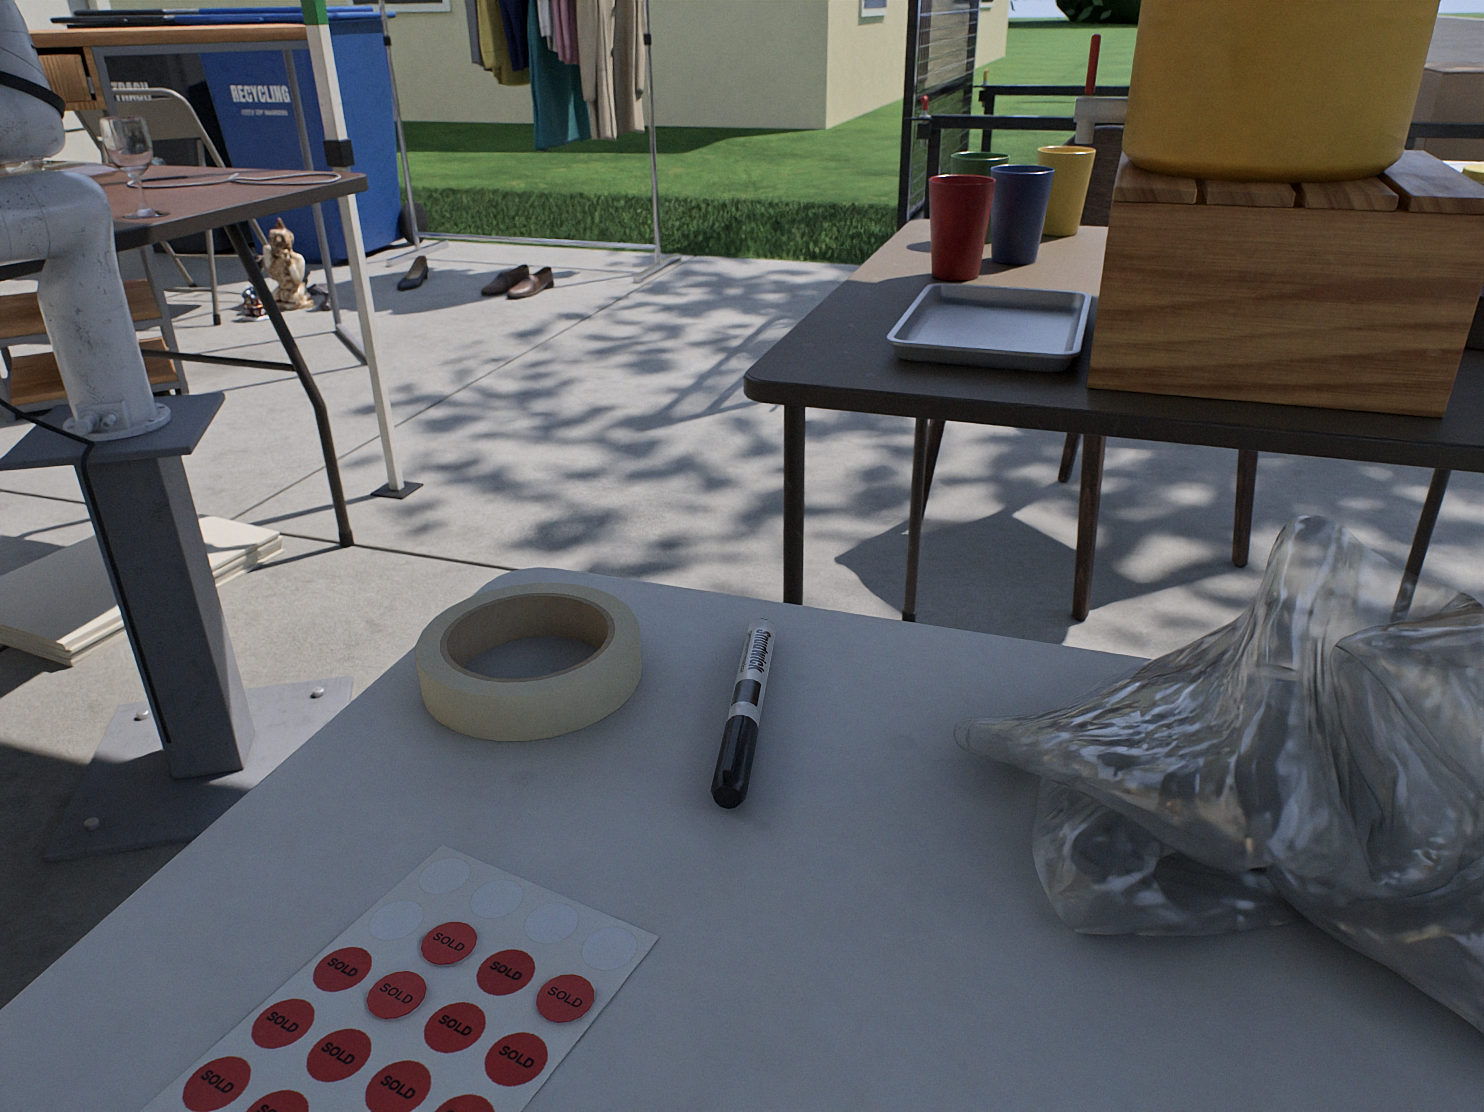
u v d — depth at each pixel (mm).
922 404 960
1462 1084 325
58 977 369
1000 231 1401
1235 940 376
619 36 4416
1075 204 1556
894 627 566
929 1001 355
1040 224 1395
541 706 476
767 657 520
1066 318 1167
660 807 442
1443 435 853
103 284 1321
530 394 3231
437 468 2725
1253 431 880
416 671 535
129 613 1392
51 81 2823
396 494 2568
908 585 1960
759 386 1004
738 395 3196
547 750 477
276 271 4150
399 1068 334
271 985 364
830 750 474
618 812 440
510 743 482
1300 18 828
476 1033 345
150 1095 328
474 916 390
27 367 3329
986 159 1472
